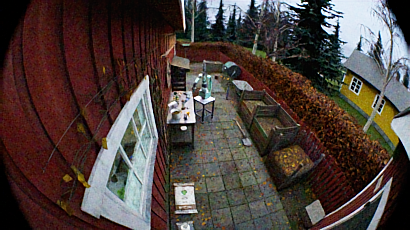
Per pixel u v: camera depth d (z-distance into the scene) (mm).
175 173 2540
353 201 772
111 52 557
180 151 3039
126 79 788
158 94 1749
